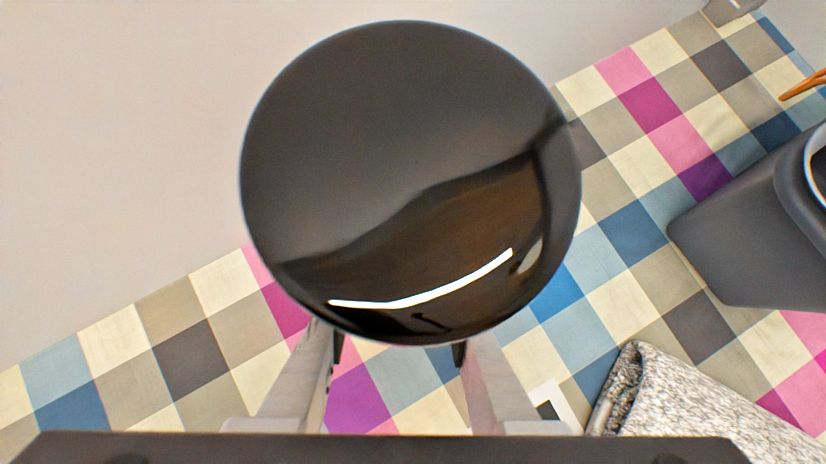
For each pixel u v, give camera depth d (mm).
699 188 327
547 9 221
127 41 111
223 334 286
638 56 357
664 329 298
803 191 188
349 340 288
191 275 295
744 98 350
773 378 292
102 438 51
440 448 54
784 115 348
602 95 346
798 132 344
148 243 221
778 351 297
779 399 289
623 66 354
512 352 290
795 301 235
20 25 94
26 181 137
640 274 308
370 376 282
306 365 96
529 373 287
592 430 266
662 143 336
